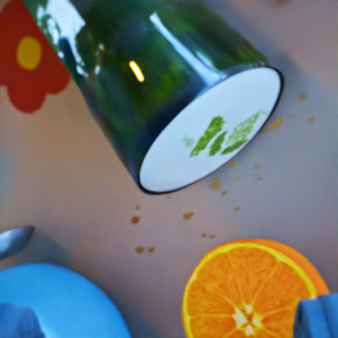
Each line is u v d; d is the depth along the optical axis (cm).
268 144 36.8
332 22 34.4
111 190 41.9
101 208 42.4
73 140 42.9
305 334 12.7
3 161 45.9
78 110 42.5
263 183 37.1
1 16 44.8
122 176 41.4
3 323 13.0
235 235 38.2
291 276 33.1
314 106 35.3
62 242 44.1
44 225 44.7
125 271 42.0
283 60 35.9
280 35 35.8
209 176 38.6
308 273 32.7
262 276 33.9
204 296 35.7
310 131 35.6
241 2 36.7
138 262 41.5
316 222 35.9
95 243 42.9
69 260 44.0
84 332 37.8
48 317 37.5
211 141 32.8
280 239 37.0
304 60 35.3
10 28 44.5
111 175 41.8
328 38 34.6
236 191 37.9
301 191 36.2
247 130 34.2
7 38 44.7
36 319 14.2
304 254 36.4
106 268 42.7
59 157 43.6
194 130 31.1
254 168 37.3
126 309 42.3
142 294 41.6
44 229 44.8
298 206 36.3
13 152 45.4
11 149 45.4
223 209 38.4
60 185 43.8
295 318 14.4
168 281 40.6
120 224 41.8
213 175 38.5
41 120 44.0
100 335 38.3
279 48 35.9
